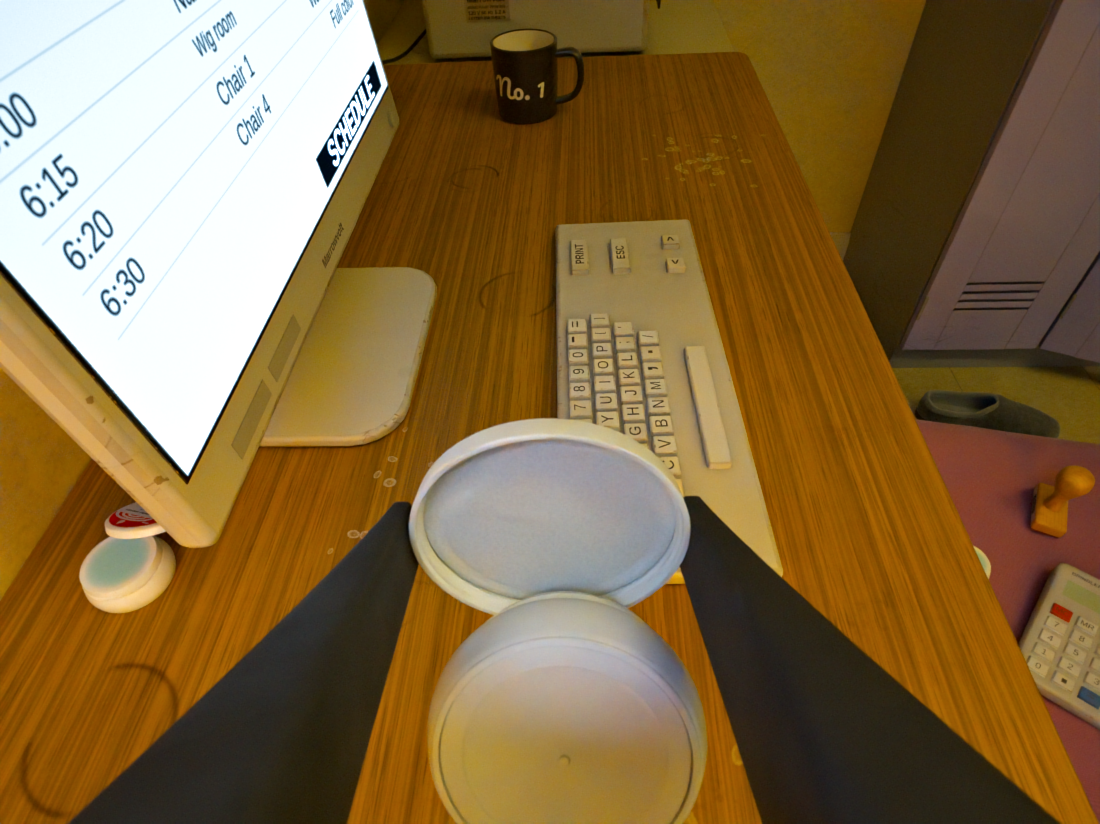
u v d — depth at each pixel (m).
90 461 0.495
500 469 0.117
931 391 1.436
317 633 0.088
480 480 0.119
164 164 0.306
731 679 0.096
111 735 0.359
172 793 0.063
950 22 1.274
